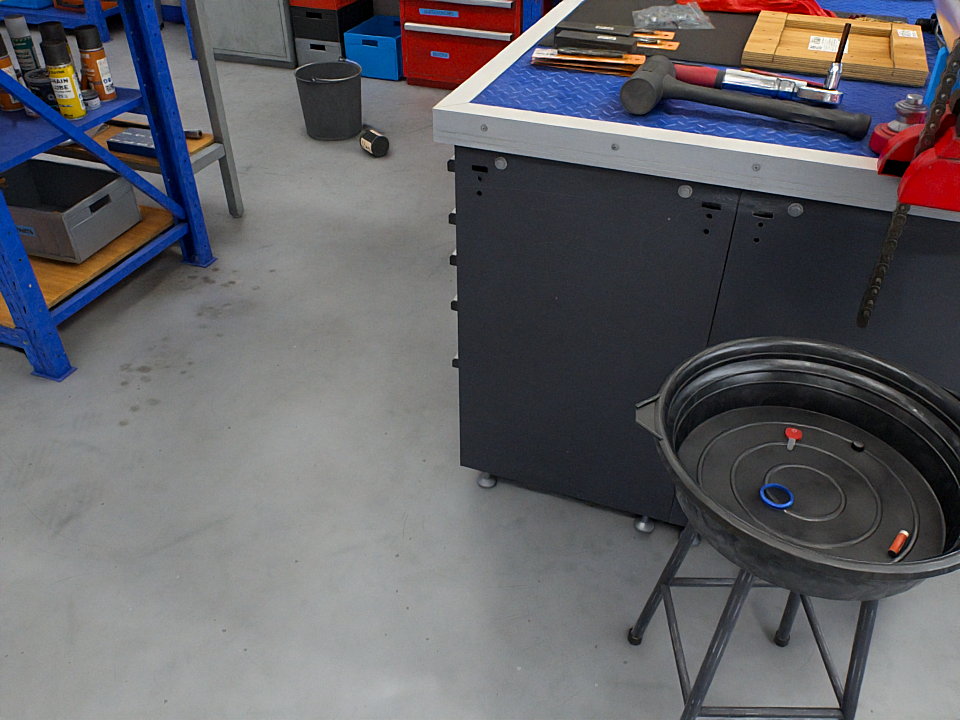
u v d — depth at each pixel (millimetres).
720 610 1581
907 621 1561
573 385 1544
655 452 1567
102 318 2396
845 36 1261
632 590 1619
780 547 862
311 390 2127
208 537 1725
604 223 1319
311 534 1733
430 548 1703
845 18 1743
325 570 1656
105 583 1628
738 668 1480
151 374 2180
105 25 4687
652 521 1754
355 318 2400
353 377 2172
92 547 1702
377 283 2559
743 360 1174
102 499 1813
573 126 1228
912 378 1101
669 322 1384
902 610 1582
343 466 1899
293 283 2558
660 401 1053
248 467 1896
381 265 2650
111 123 2838
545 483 1732
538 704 1423
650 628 1548
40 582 1630
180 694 1436
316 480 1862
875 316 1243
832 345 1157
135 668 1477
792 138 1200
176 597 1602
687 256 1300
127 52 4554
